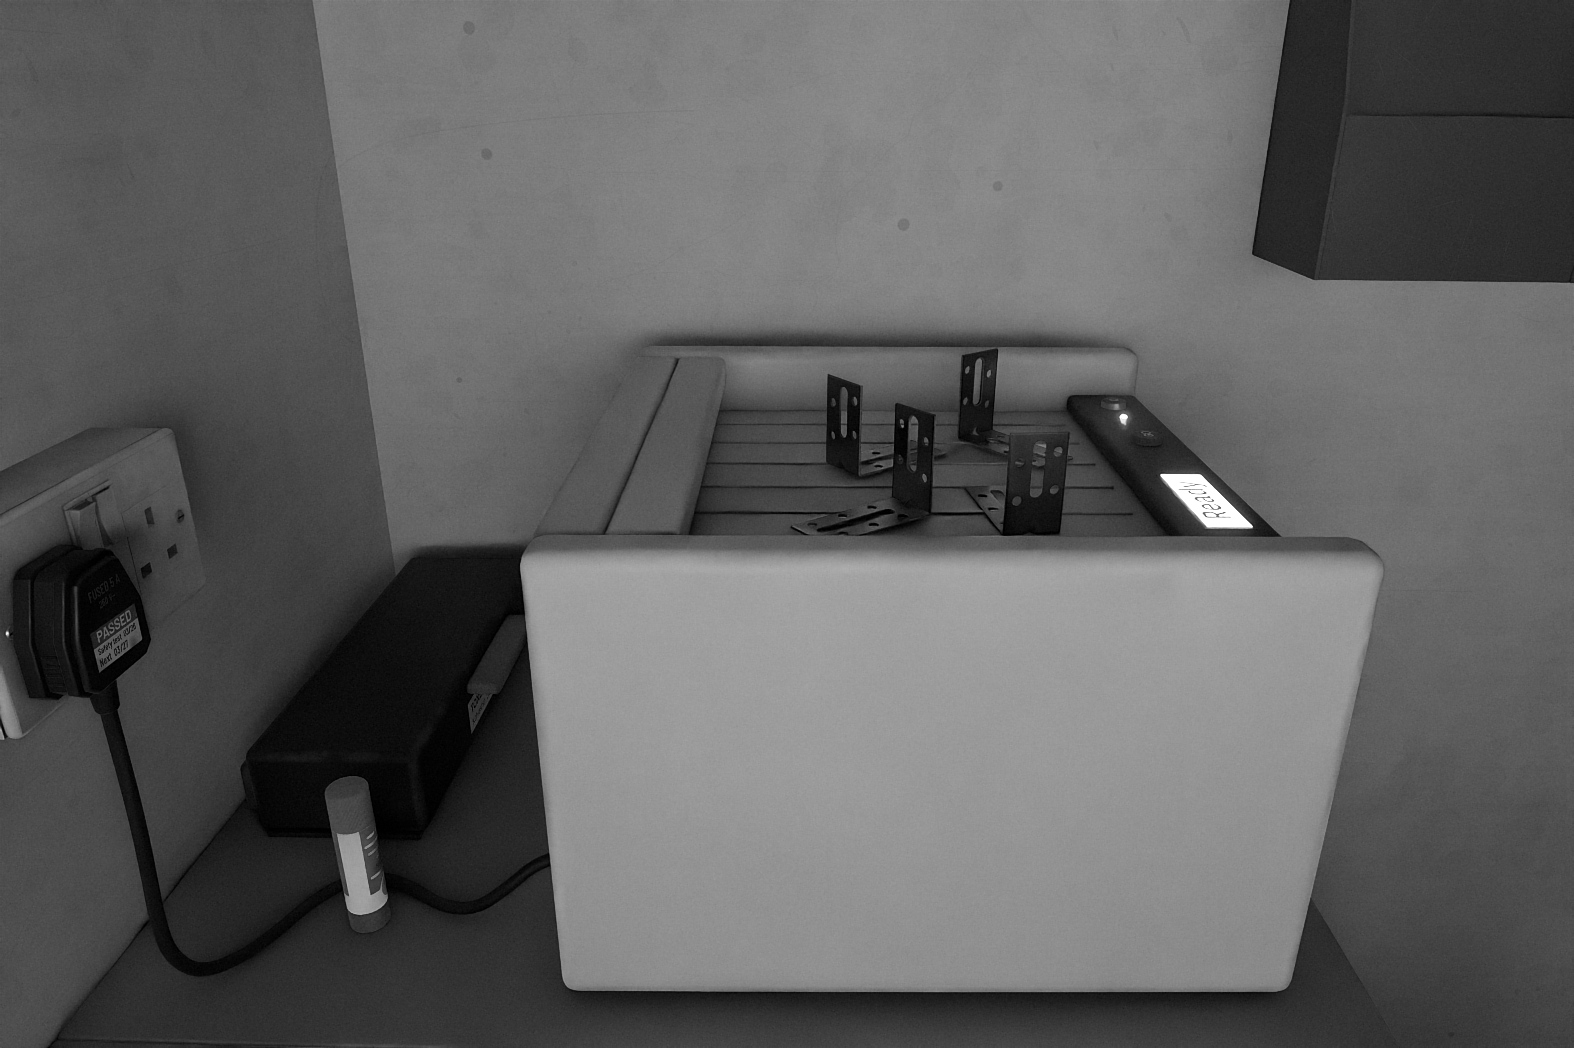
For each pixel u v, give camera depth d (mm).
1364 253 697
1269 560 432
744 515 576
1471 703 946
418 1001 519
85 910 527
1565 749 961
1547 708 946
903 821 476
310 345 760
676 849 481
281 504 721
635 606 437
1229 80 763
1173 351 836
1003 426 725
